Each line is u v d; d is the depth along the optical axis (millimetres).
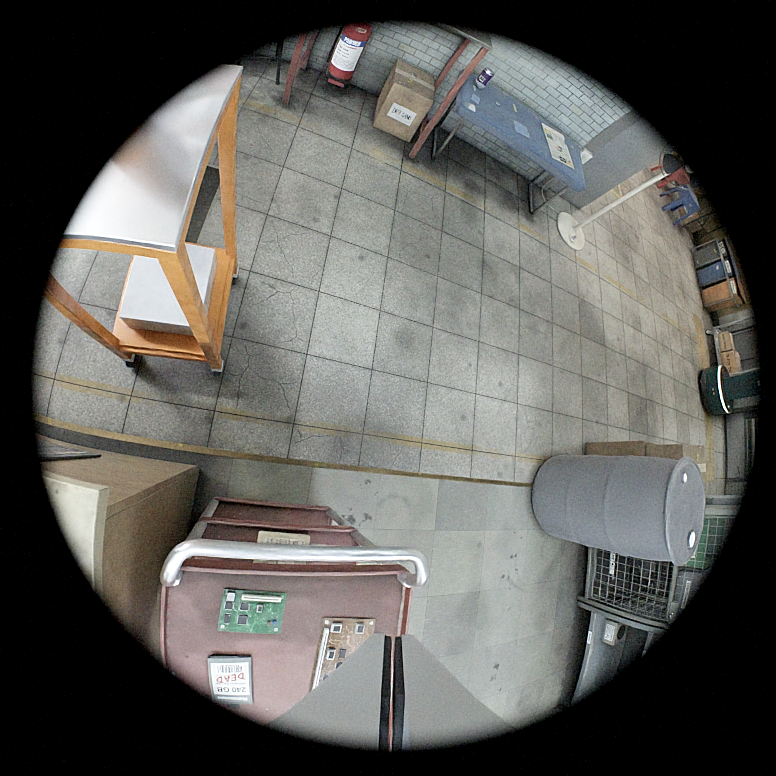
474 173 1991
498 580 1567
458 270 1780
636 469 1293
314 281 1411
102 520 312
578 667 1727
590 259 2409
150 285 856
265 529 768
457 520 1521
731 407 2879
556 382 1978
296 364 1320
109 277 1061
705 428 2968
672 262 3253
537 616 1640
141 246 382
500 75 1539
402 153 1759
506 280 1933
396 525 1389
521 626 1585
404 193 1711
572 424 1983
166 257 412
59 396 935
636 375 2430
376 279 1546
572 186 1797
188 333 951
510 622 1559
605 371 2236
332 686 55
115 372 1034
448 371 1639
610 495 1314
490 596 1532
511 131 1552
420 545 1421
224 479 1139
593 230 2523
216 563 460
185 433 1107
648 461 1300
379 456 1408
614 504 1284
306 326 1363
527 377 1873
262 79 1456
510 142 1591
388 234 1620
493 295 1864
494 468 1664
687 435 2727
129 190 369
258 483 1186
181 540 927
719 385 2786
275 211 1383
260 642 461
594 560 1773
